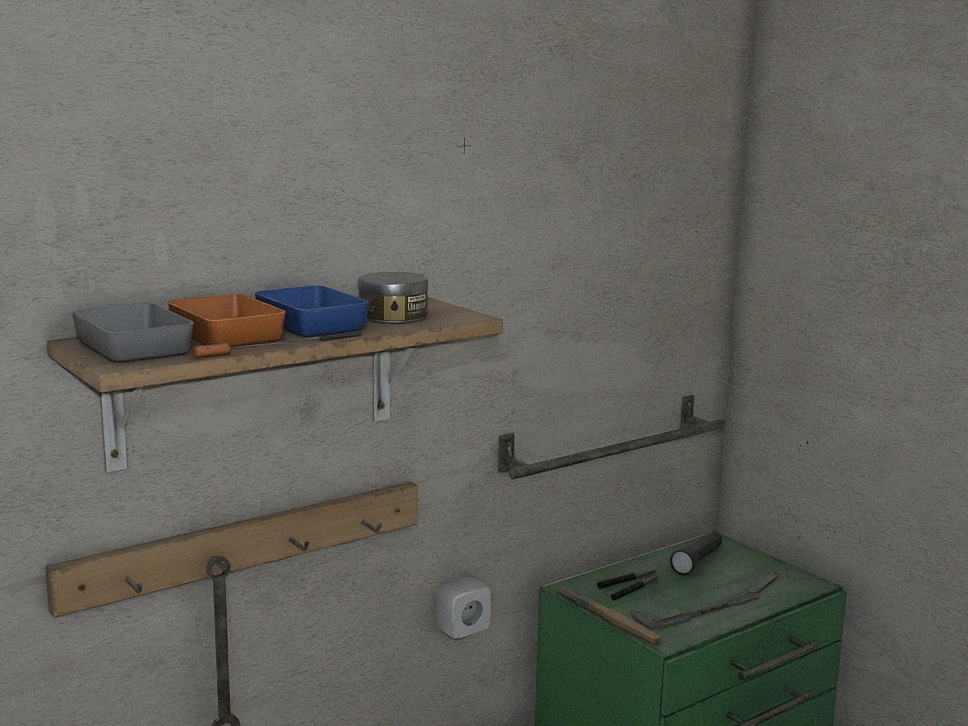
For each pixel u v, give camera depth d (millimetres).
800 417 1887
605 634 1675
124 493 1380
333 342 1304
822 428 1854
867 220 1736
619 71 1707
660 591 1782
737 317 1969
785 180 1849
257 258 1420
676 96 1787
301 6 1385
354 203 1485
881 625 1812
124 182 1302
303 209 1443
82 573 1351
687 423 1958
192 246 1366
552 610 1771
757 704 1724
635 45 1715
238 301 1387
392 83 1482
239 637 1519
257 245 1416
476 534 1731
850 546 1840
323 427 1529
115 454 1359
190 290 1376
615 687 1673
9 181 1228
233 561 1469
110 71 1267
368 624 1644
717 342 1967
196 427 1419
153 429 1385
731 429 2013
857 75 1717
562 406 1781
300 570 1555
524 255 1672
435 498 1669
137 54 1280
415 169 1530
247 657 1533
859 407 1792
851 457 1816
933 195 1643
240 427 1455
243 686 1539
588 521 1870
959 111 1594
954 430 1664
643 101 1748
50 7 1216
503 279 1658
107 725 1431
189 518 1439
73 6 1229
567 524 1842
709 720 1660
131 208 1313
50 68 1229
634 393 1871
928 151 1640
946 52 1598
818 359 1843
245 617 1518
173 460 1409
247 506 1485
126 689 1437
